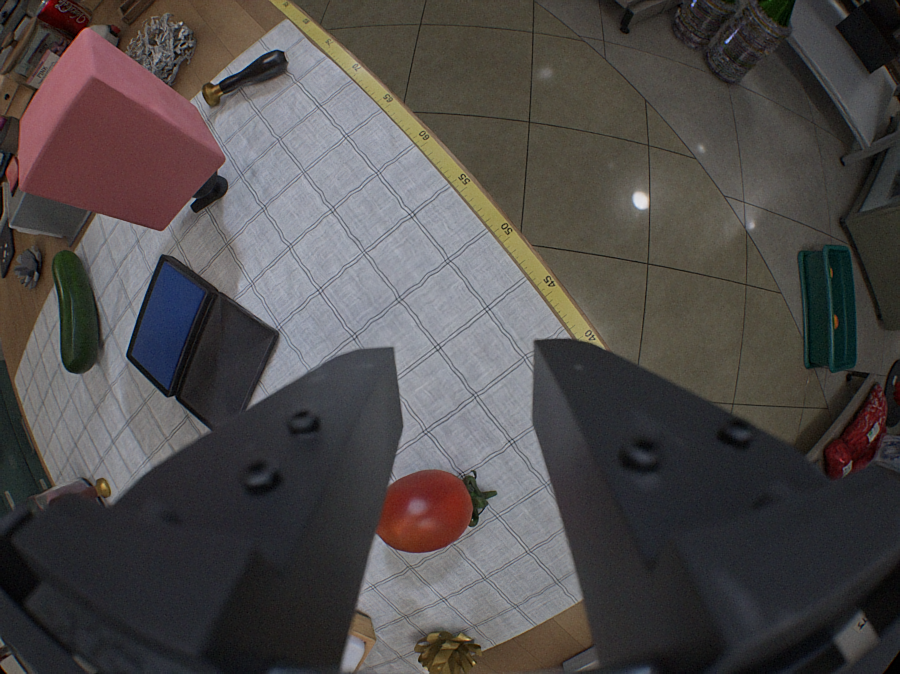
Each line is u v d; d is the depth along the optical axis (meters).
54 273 0.252
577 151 1.130
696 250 1.103
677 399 0.059
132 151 0.147
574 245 1.136
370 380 0.077
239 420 0.063
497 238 0.263
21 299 0.311
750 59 0.867
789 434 1.072
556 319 0.260
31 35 0.192
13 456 0.744
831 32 0.771
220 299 0.274
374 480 0.069
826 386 1.053
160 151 0.164
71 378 0.298
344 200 0.269
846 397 1.039
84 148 0.118
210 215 0.279
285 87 0.273
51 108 0.094
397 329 0.268
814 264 0.982
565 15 1.119
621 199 1.121
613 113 1.117
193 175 0.201
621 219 1.123
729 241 1.091
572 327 0.260
